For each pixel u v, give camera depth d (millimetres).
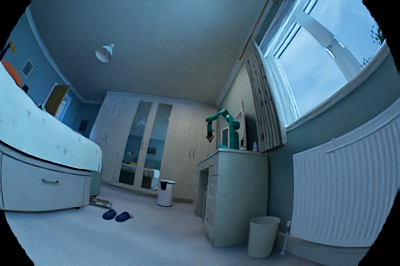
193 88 2625
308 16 504
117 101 2774
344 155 269
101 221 644
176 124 2783
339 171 280
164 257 454
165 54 1839
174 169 2410
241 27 1266
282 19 746
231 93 2182
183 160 2505
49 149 372
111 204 1100
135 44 1616
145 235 679
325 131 449
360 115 220
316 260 177
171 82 2496
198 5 1051
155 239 655
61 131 475
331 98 387
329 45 400
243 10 1025
